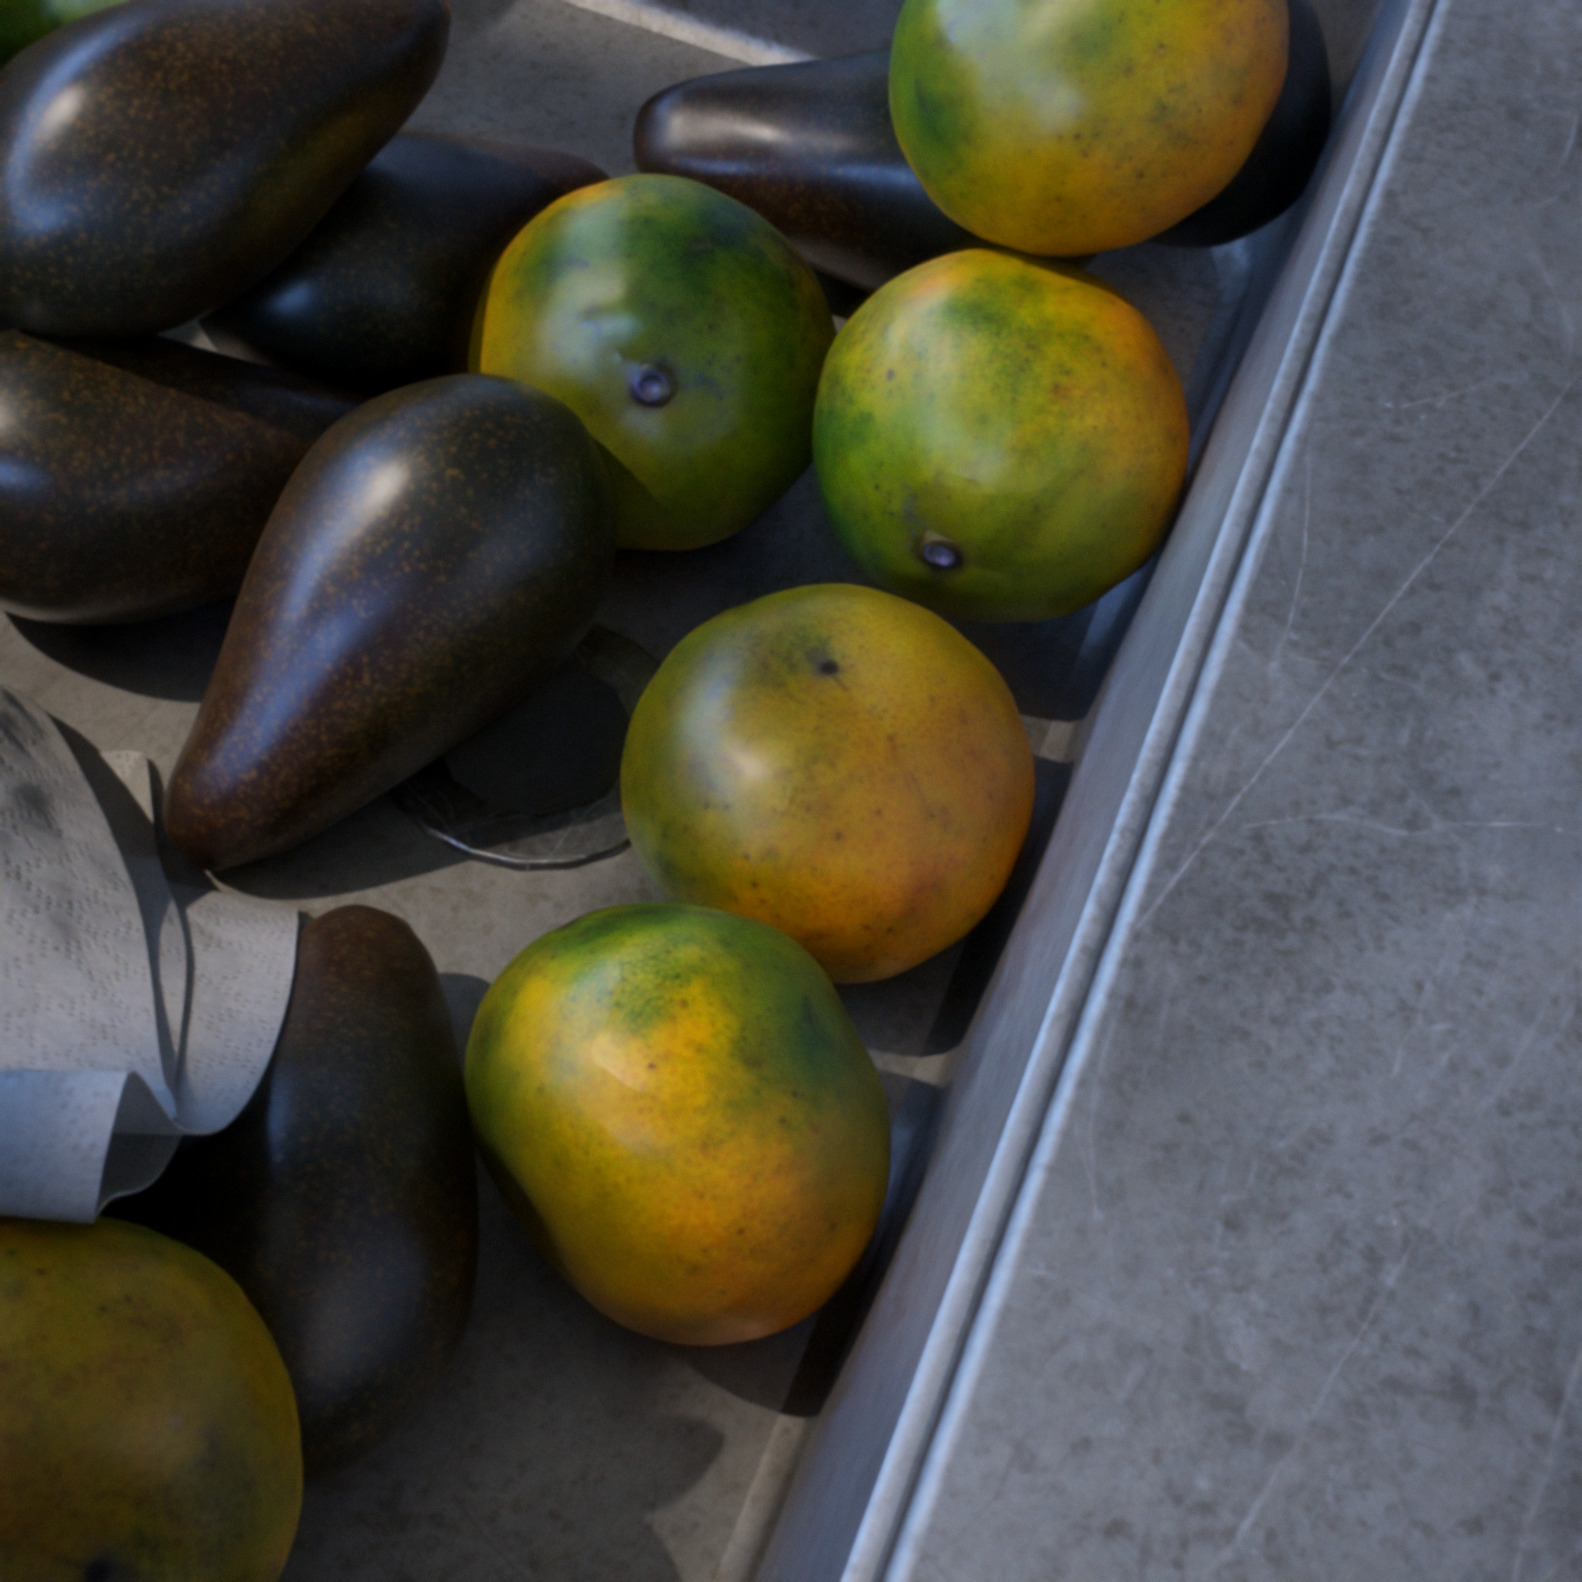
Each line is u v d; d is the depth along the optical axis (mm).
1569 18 441
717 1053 396
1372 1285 291
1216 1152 299
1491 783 338
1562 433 379
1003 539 492
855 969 468
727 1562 429
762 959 412
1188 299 630
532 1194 411
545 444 484
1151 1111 302
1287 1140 302
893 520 500
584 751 525
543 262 515
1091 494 488
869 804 451
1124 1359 283
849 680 465
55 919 423
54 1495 328
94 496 483
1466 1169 302
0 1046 390
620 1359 449
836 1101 405
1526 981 319
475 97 645
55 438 480
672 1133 392
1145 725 350
